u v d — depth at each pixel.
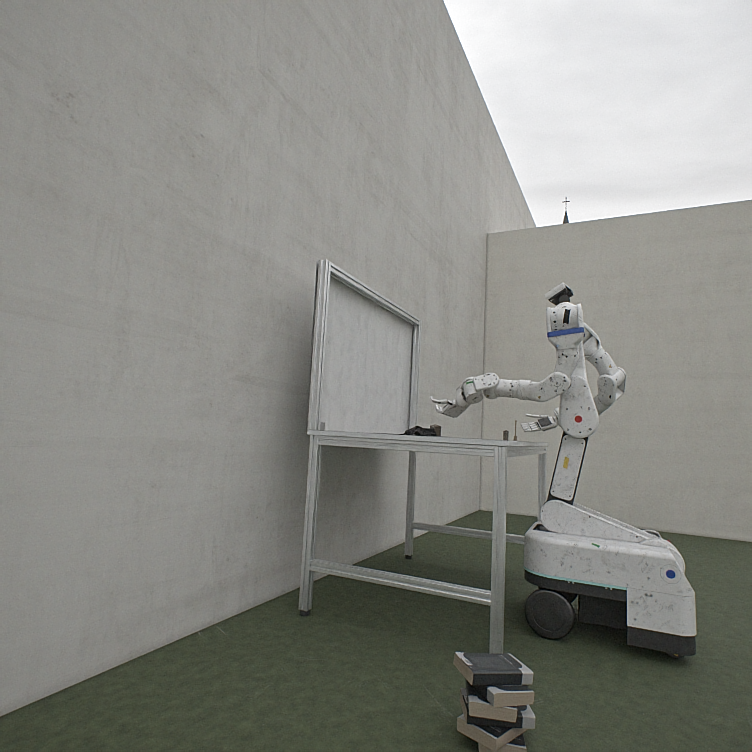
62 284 1.403
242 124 2.067
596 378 5.000
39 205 1.349
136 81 1.619
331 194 2.690
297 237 2.409
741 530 4.333
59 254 1.396
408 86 3.657
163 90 1.714
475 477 5.220
